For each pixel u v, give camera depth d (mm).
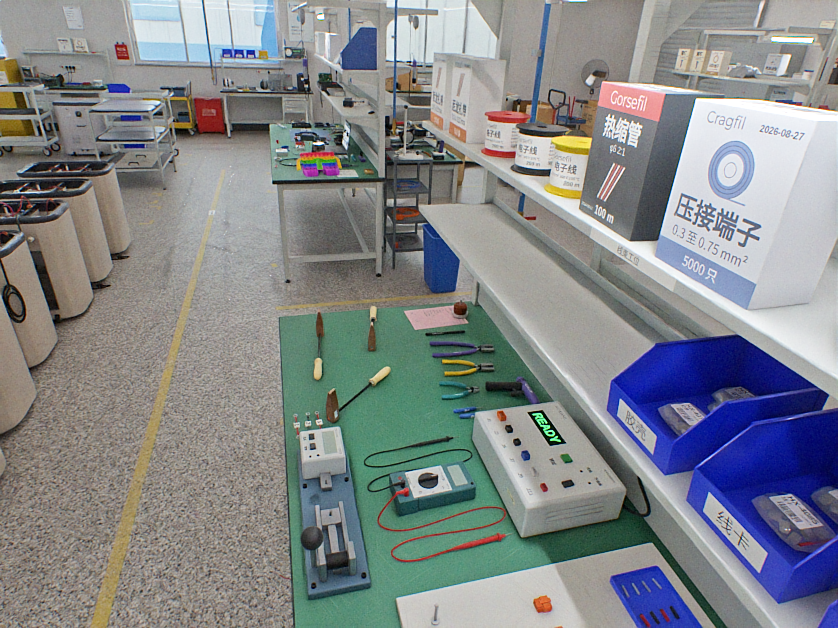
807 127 499
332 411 1429
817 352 510
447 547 1115
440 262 3897
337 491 1214
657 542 1148
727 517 633
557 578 1045
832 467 756
